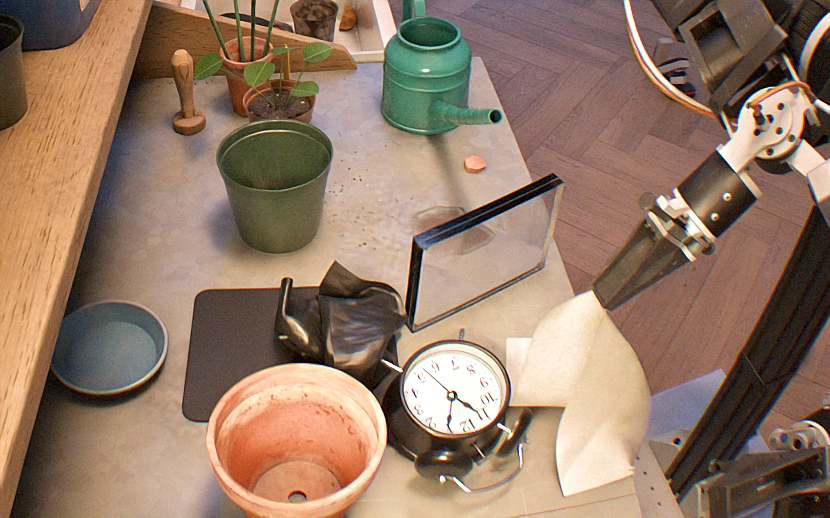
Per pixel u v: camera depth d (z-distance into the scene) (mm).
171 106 1147
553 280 752
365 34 1547
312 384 576
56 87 578
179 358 731
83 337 761
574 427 558
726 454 729
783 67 483
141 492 591
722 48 522
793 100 455
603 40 2803
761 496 340
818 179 402
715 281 1660
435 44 1084
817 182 402
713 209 481
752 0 513
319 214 855
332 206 915
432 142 1001
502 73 2697
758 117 451
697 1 553
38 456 630
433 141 1003
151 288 824
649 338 1561
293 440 592
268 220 820
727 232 1800
